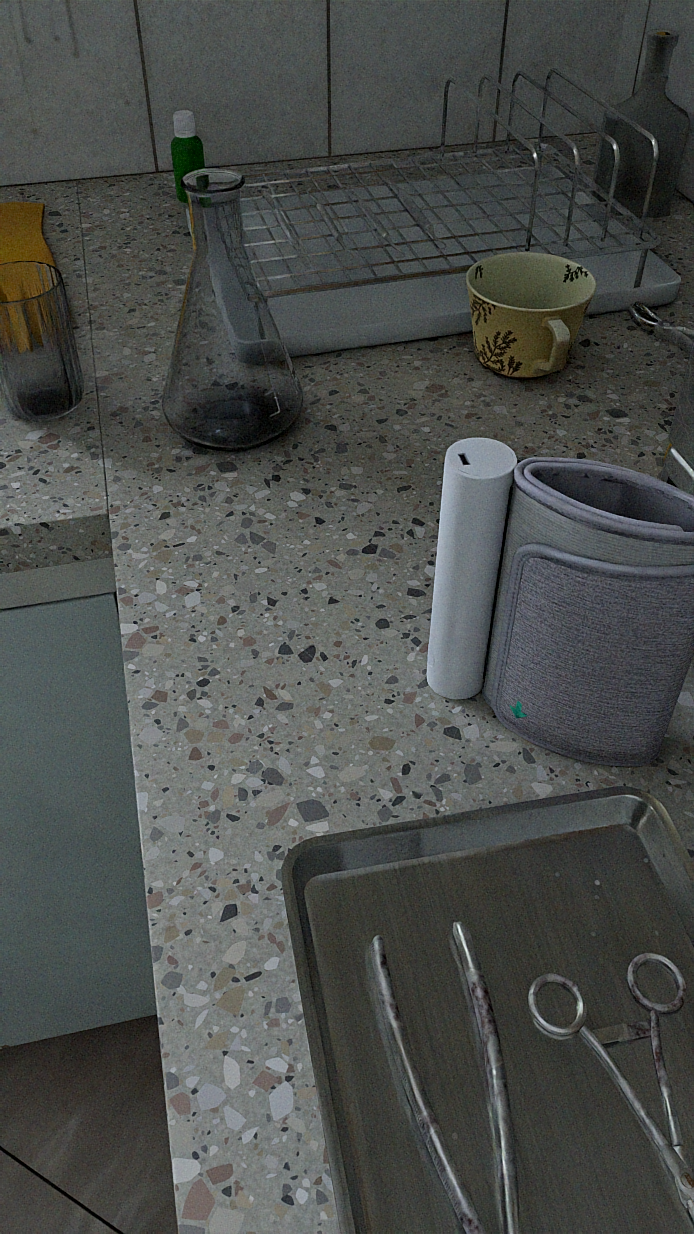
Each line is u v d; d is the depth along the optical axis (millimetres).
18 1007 1134
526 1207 362
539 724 509
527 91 1140
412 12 1057
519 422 741
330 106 1104
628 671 461
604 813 475
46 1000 1137
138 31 1012
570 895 453
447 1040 406
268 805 495
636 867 463
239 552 636
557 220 998
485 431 733
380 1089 392
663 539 410
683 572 415
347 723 532
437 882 459
